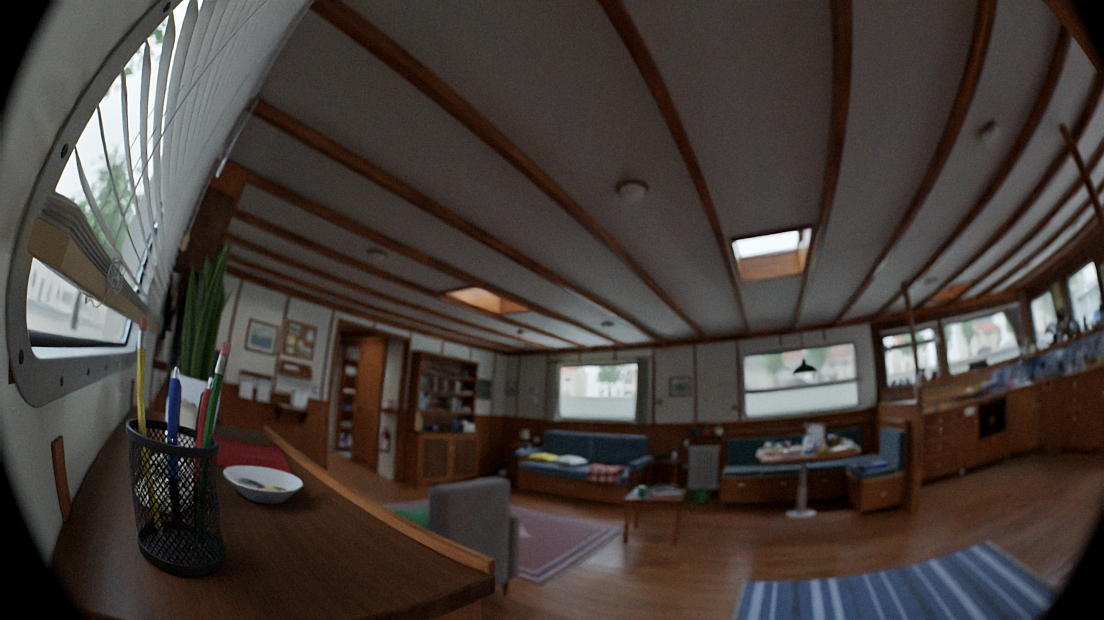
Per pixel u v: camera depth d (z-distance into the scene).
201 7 0.092
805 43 0.745
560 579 1.980
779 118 1.069
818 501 2.983
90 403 0.119
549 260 2.460
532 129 1.263
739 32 0.776
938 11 0.409
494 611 1.484
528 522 3.241
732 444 4.096
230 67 0.240
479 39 0.874
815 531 2.222
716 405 4.477
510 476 5.594
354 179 1.539
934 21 0.449
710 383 4.616
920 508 1.777
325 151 1.232
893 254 1.954
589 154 1.393
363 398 5.016
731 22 0.750
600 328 4.440
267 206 1.715
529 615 1.476
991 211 1.144
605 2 0.705
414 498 3.595
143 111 0.086
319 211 1.731
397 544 0.278
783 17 0.687
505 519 1.789
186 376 0.423
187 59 0.120
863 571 1.277
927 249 1.792
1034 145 0.534
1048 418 1.008
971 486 1.567
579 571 2.120
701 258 2.307
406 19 0.777
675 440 4.615
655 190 1.607
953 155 0.918
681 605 1.525
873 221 1.601
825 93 0.902
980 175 0.937
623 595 1.729
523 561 2.255
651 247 2.193
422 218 1.929
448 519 1.464
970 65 0.476
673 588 1.764
